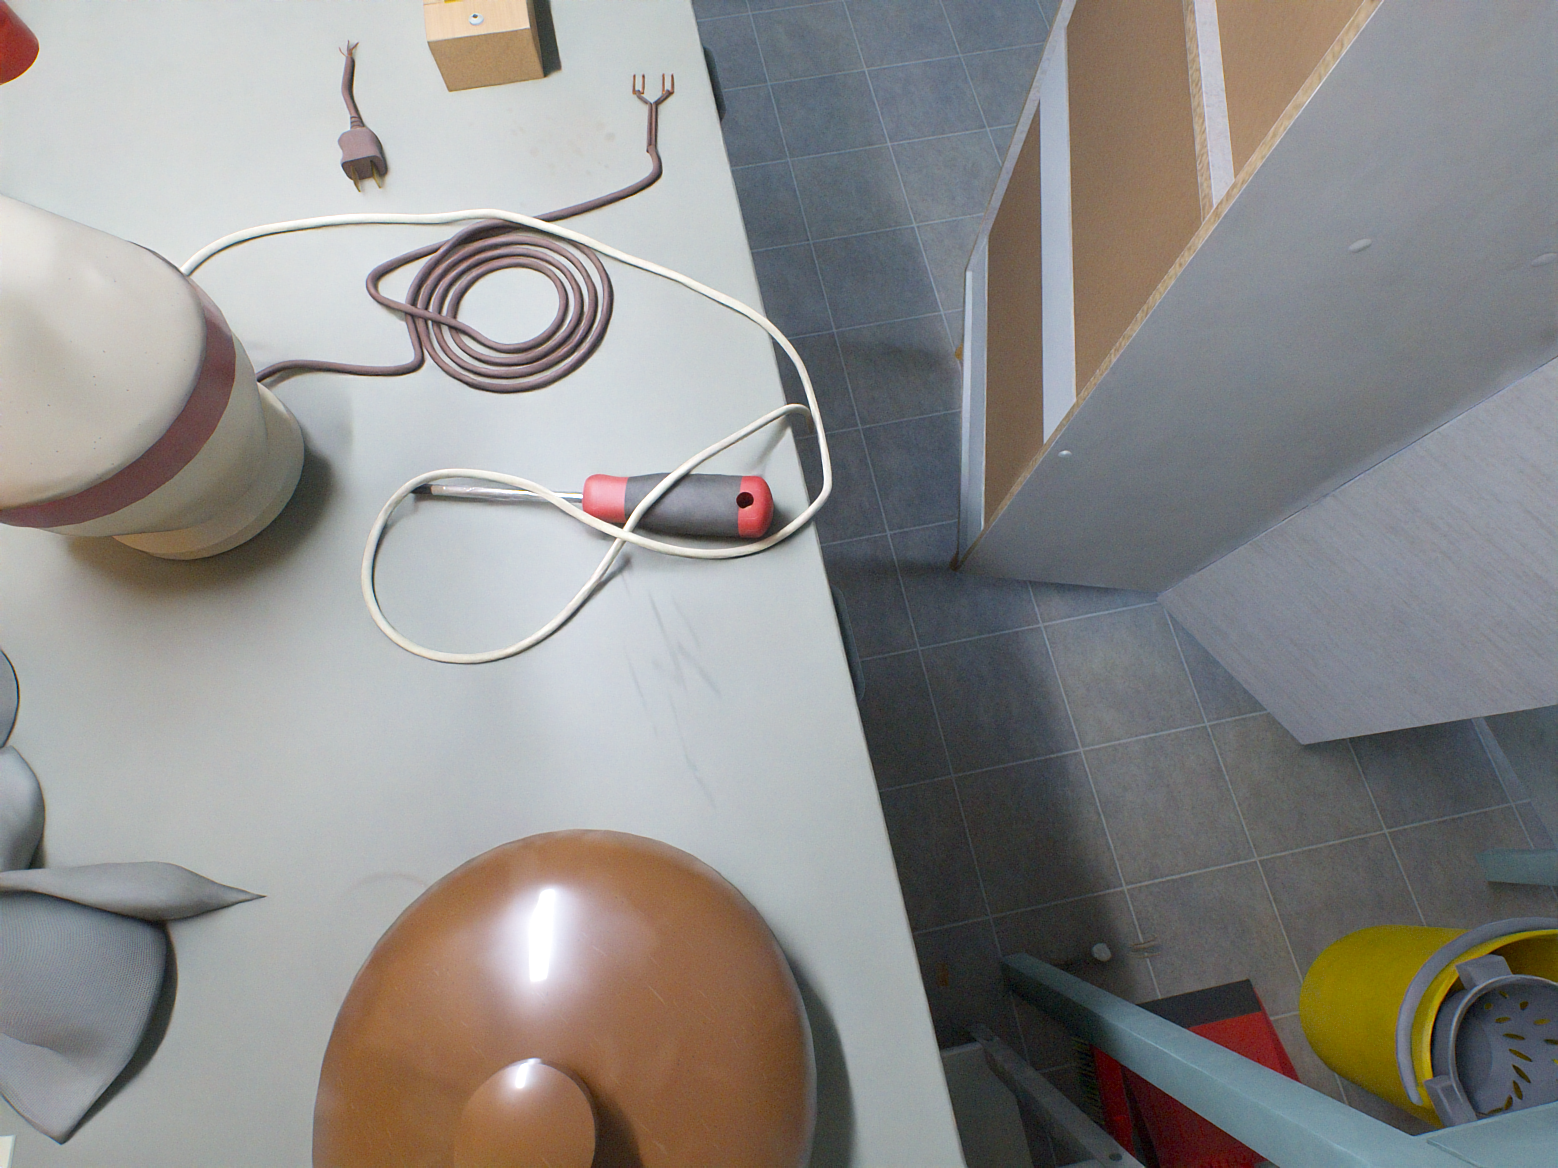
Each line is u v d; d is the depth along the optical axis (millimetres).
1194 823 1232
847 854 361
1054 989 944
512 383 431
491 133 490
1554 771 1181
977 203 1599
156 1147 326
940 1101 331
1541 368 600
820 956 348
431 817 366
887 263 1553
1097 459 814
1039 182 990
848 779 371
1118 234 710
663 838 363
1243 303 572
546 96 500
